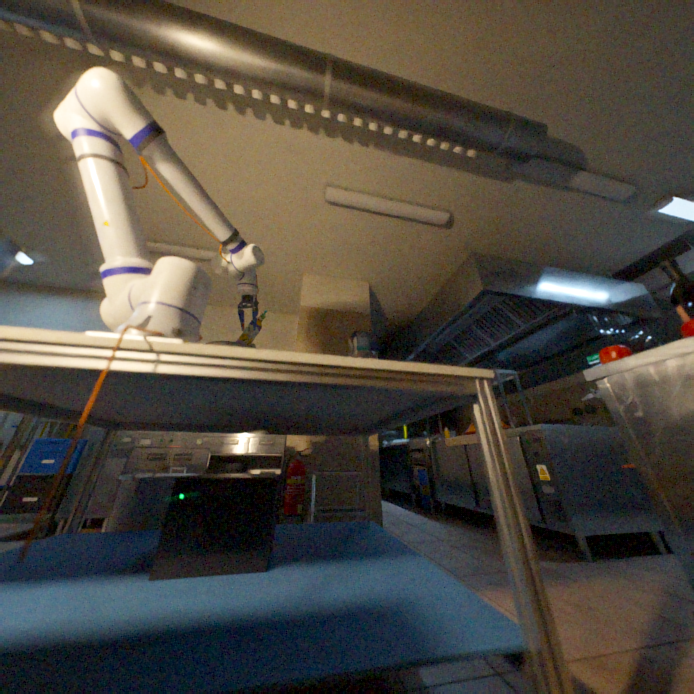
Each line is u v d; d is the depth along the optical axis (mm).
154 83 1599
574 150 1930
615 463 1860
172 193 2253
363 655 470
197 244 2779
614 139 1863
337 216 2456
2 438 2660
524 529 553
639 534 2162
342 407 1087
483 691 663
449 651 481
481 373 701
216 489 891
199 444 2400
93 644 494
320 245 2784
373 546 1085
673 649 817
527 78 1571
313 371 609
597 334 3203
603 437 1940
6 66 1533
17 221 2523
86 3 1095
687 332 630
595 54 1477
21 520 1921
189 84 1603
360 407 1085
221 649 483
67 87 1618
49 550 1017
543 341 3698
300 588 719
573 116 1741
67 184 2184
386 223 2525
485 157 1977
